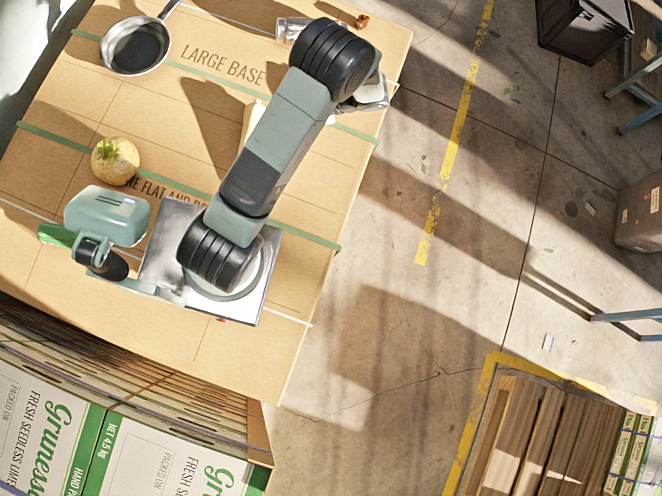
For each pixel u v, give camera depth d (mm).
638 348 2276
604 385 2199
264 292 965
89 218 506
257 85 1301
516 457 1903
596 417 2005
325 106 678
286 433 1899
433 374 2053
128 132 1212
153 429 775
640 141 2536
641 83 2351
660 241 2089
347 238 2096
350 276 2067
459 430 2027
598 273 2304
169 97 1250
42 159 1156
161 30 1256
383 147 2206
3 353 797
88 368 1039
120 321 1125
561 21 2271
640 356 2271
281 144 695
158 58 1256
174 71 1266
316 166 1287
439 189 2216
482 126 2327
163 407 974
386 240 2126
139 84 1241
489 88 2381
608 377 2211
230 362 1156
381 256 2108
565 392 2023
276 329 1191
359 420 1961
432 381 2047
